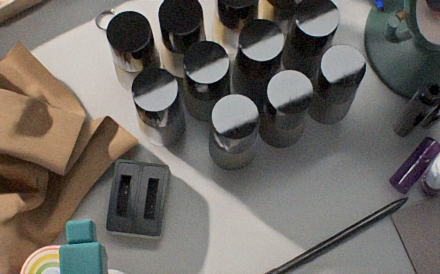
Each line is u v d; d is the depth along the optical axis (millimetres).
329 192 658
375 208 655
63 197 634
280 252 645
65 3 700
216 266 642
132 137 653
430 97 576
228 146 594
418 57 675
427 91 575
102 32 693
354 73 587
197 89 600
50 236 640
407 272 642
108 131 663
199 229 650
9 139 588
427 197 658
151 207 642
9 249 604
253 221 652
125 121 672
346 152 667
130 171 640
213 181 660
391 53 679
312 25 596
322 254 645
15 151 586
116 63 625
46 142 607
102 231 648
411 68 675
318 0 602
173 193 657
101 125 667
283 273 634
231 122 576
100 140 652
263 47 591
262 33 594
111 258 643
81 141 632
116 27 595
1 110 604
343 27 696
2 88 625
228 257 644
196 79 585
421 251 643
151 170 640
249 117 578
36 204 627
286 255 645
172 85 583
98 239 647
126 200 643
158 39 692
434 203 654
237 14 610
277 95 582
